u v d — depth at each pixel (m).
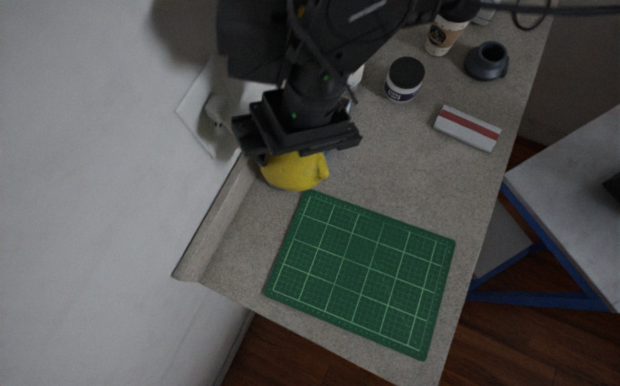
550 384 1.229
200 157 0.426
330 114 0.307
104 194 0.293
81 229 0.285
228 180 0.527
